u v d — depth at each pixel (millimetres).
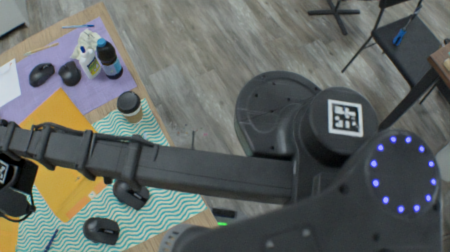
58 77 1010
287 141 393
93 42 1067
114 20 2099
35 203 836
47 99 973
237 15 2108
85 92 984
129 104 849
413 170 212
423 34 1499
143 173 381
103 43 859
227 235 198
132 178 376
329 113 344
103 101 971
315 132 336
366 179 212
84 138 394
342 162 348
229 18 2096
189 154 392
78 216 826
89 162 388
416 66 1405
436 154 1705
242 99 424
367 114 344
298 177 360
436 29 2138
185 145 1730
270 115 418
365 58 1982
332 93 354
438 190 207
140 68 1930
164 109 1816
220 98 1846
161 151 393
